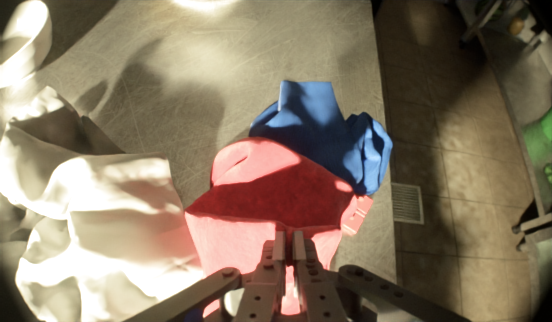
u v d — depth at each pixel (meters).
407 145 1.422
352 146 0.270
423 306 0.089
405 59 1.751
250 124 0.304
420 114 1.537
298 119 0.291
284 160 0.243
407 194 1.286
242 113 0.309
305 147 0.282
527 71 1.567
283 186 0.244
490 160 1.448
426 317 0.083
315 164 0.244
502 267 1.161
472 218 1.266
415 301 0.092
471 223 1.253
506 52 1.624
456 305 1.065
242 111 0.311
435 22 2.029
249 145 0.240
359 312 0.113
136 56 0.333
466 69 1.800
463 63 1.828
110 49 0.334
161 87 0.314
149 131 0.285
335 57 0.371
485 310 1.061
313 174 0.236
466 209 1.285
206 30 0.368
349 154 0.264
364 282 0.106
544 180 1.163
